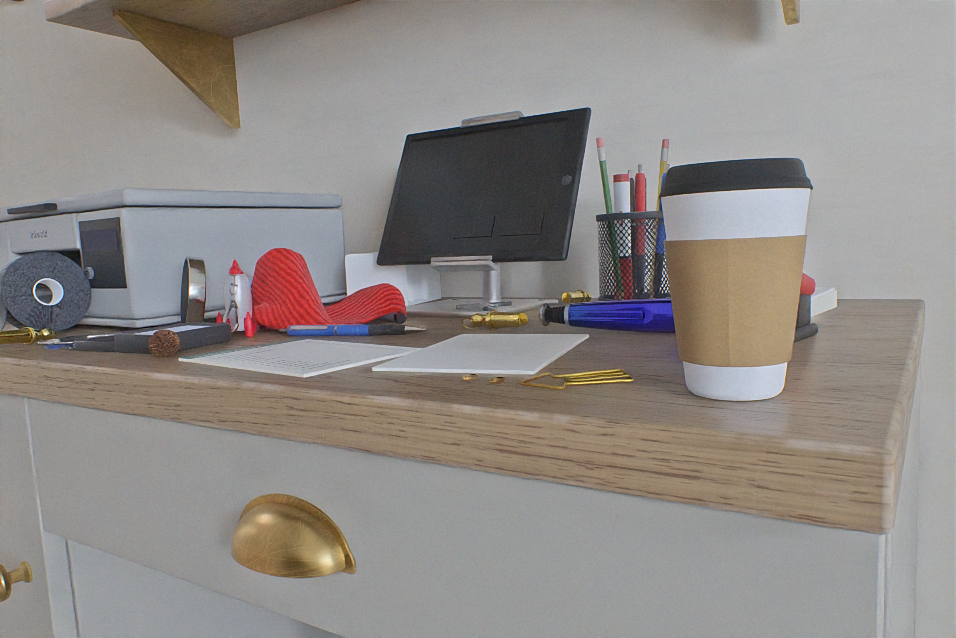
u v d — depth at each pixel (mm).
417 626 390
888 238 722
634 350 472
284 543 409
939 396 716
